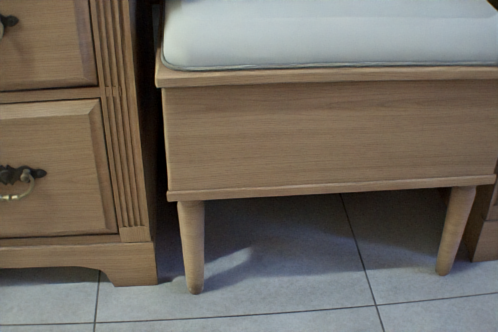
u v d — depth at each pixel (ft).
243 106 2.599
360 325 3.128
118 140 2.814
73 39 2.487
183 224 2.993
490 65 2.569
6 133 2.703
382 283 3.358
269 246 3.582
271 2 2.596
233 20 2.448
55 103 2.671
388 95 2.632
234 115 2.619
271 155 2.752
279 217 3.781
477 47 2.531
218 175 2.787
